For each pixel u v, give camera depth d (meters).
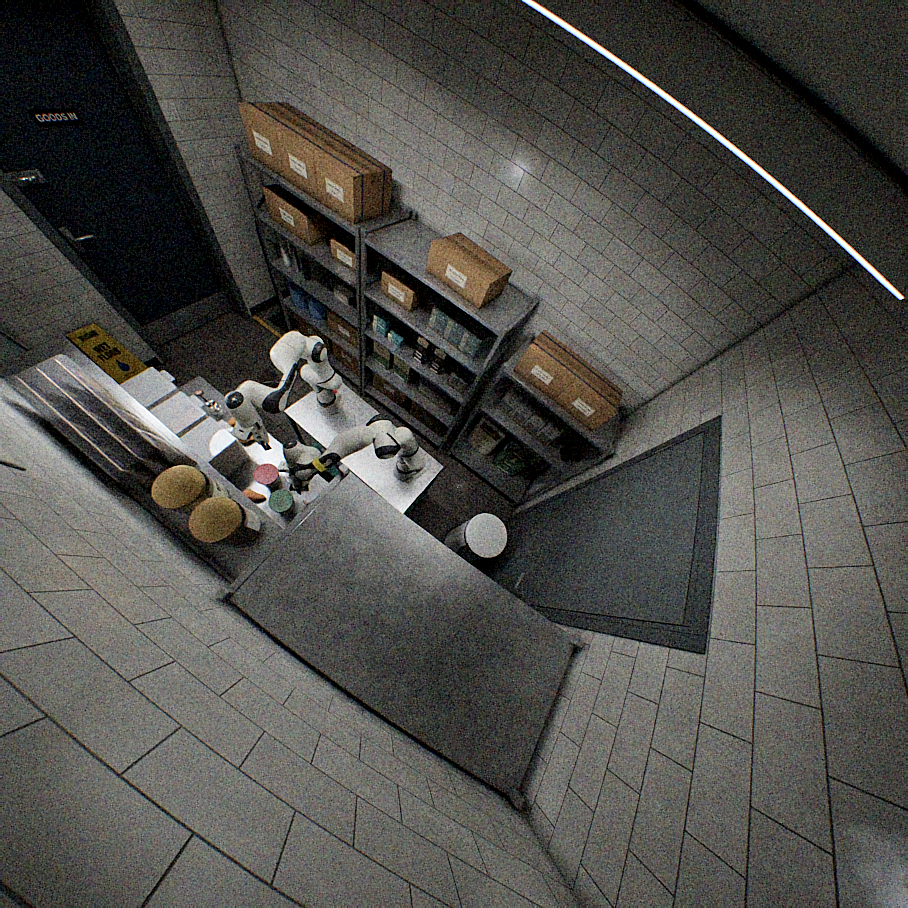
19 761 0.186
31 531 0.399
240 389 0.941
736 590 0.639
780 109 0.301
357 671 0.738
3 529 0.360
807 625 0.483
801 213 0.897
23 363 0.899
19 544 0.361
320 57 1.306
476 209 1.512
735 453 0.906
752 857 0.360
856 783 0.330
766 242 0.999
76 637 0.311
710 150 0.914
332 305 2.131
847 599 0.456
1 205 1.209
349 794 0.397
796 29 0.200
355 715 0.645
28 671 0.242
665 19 0.298
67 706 0.242
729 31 0.292
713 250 1.108
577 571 1.294
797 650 0.473
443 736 0.734
